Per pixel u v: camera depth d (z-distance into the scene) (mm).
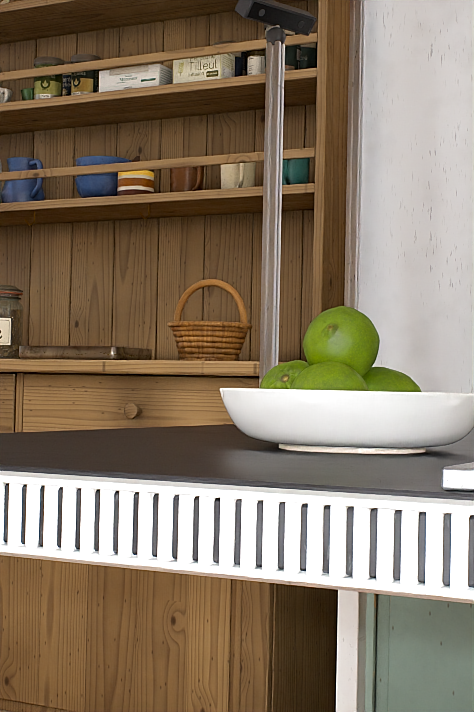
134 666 2453
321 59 2536
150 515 656
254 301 2845
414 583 588
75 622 2524
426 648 2054
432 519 584
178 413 2442
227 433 1322
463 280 1974
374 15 2052
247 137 2869
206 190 2659
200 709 2378
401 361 2009
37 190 2989
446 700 2035
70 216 2985
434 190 2011
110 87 2810
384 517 595
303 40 2562
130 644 2459
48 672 2551
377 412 923
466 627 2023
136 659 2451
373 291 2044
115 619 2478
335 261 2581
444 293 2000
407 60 2025
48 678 2550
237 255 2870
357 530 601
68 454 869
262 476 696
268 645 2314
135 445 1018
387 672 2089
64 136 3119
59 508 686
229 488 645
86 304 3068
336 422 929
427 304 2006
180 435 1241
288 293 2804
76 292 3084
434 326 2004
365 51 2062
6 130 3157
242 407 975
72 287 3090
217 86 2655
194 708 2385
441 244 2004
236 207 2774
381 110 2039
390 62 2034
